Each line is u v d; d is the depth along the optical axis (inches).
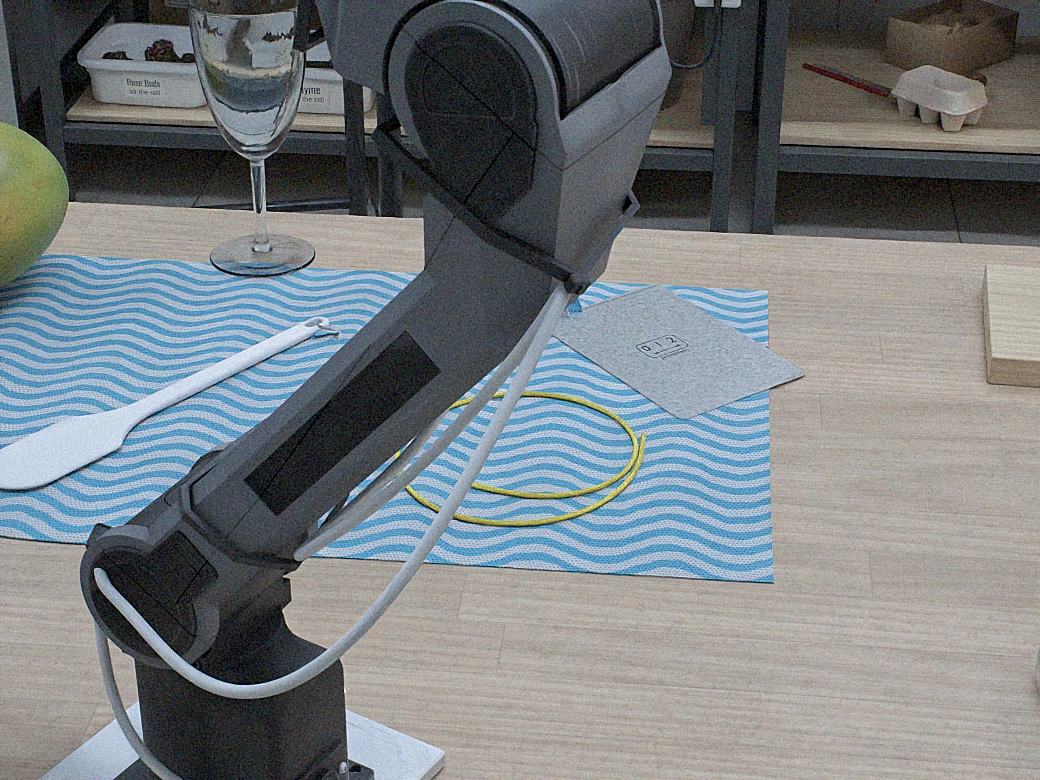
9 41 130.02
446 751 36.02
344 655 38.48
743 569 40.97
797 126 130.20
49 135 133.13
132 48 139.77
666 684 37.73
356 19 24.31
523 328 25.97
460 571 40.94
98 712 36.97
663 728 36.60
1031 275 51.21
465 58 23.77
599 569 40.95
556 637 38.99
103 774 34.92
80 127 132.82
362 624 25.63
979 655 38.55
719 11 122.02
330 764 33.31
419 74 24.16
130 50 139.84
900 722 36.79
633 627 39.29
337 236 54.87
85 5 150.49
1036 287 50.62
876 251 54.14
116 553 30.79
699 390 47.30
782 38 124.19
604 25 24.60
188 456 44.74
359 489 43.57
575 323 50.25
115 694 32.58
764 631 39.19
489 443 25.08
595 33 24.39
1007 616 39.66
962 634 39.14
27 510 42.78
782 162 128.39
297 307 51.09
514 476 44.05
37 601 40.00
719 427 45.90
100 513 42.68
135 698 37.32
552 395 46.97
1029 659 38.45
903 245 54.48
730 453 44.93
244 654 32.17
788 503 43.21
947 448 45.22
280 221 55.71
